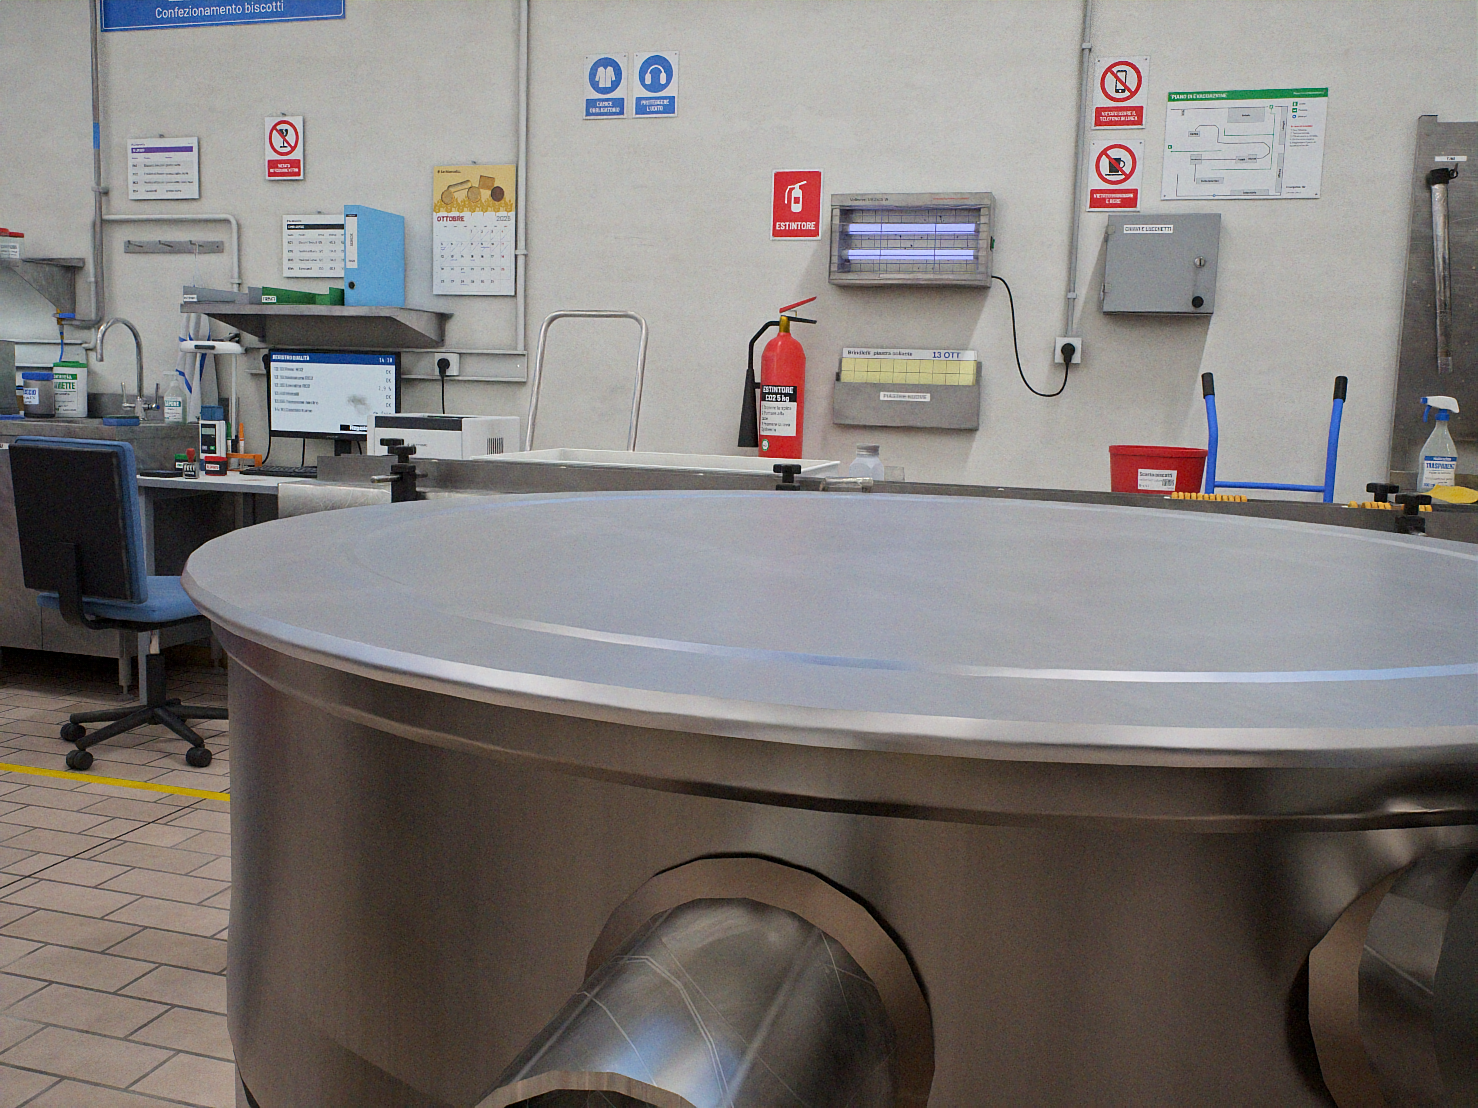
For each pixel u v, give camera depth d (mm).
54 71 4750
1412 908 218
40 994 2281
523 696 233
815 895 225
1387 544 491
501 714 244
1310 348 3675
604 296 4249
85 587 3486
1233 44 3646
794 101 4007
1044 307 3865
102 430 4136
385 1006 277
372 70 4393
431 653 248
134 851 2969
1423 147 3502
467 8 4274
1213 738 210
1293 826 221
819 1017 198
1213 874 223
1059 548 433
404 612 289
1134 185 3756
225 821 3184
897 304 3986
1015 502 617
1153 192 3746
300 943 300
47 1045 2110
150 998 2279
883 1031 214
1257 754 210
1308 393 3689
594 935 245
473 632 269
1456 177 3488
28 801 3286
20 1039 2126
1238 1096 228
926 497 631
